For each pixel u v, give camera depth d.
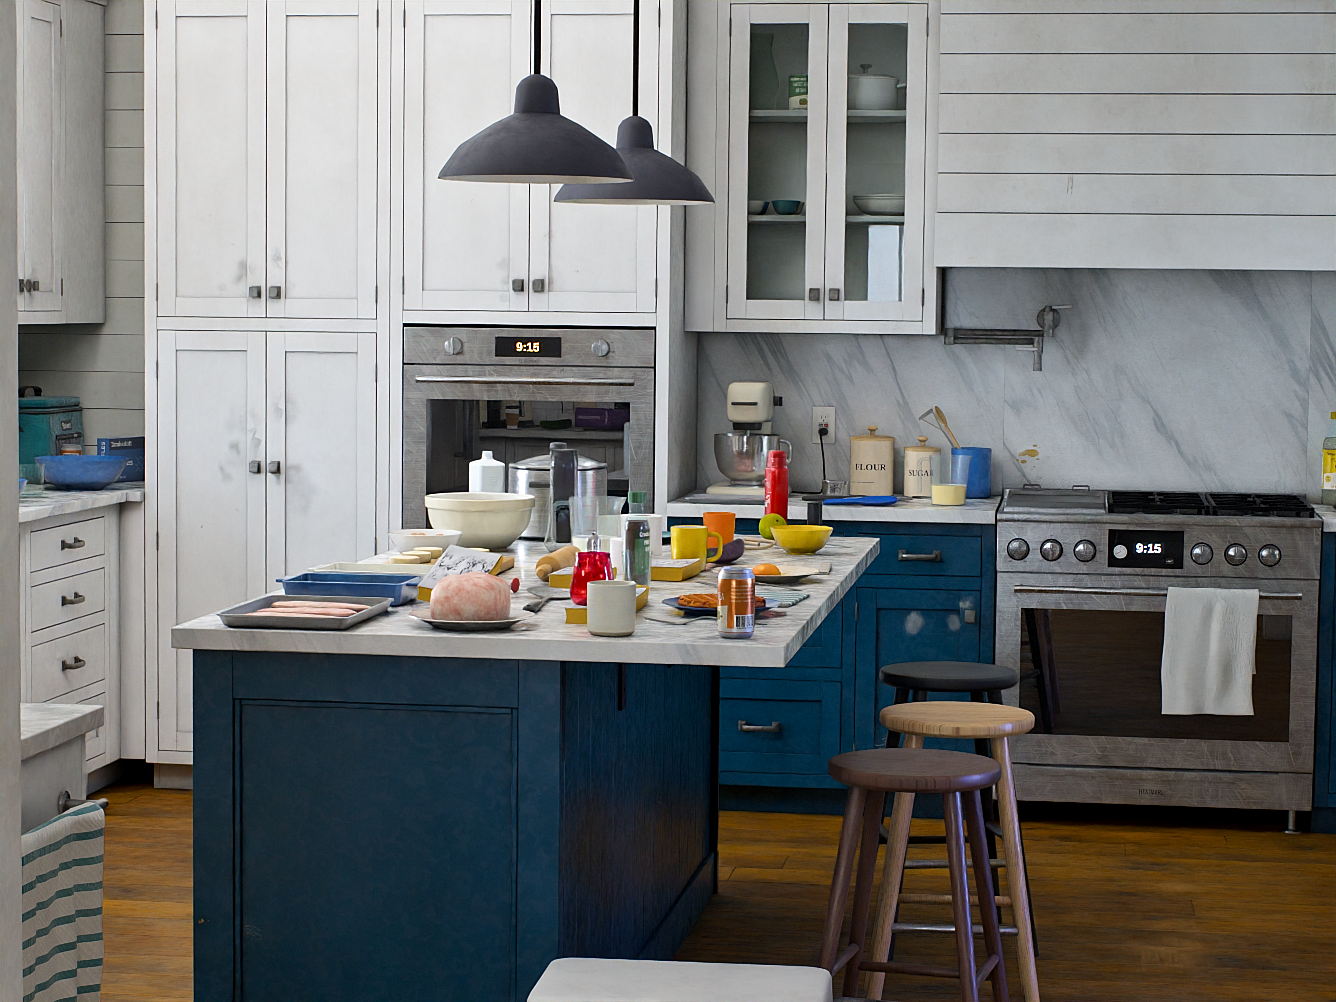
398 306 8.100
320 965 4.915
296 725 4.889
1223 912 6.833
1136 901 6.949
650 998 4.437
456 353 8.050
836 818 8.028
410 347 8.098
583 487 6.672
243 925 4.931
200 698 4.898
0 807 3.209
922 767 5.103
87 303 8.716
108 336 8.885
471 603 4.851
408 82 8.046
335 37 8.077
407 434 8.118
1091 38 7.804
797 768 8.022
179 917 6.646
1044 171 7.850
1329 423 8.310
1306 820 8.042
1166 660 7.745
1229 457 8.362
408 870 4.878
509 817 4.843
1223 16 7.745
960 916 5.005
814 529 6.497
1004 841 5.909
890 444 8.384
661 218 7.964
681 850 6.475
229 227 8.167
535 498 6.658
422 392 8.102
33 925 3.522
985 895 5.233
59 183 8.453
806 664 7.996
